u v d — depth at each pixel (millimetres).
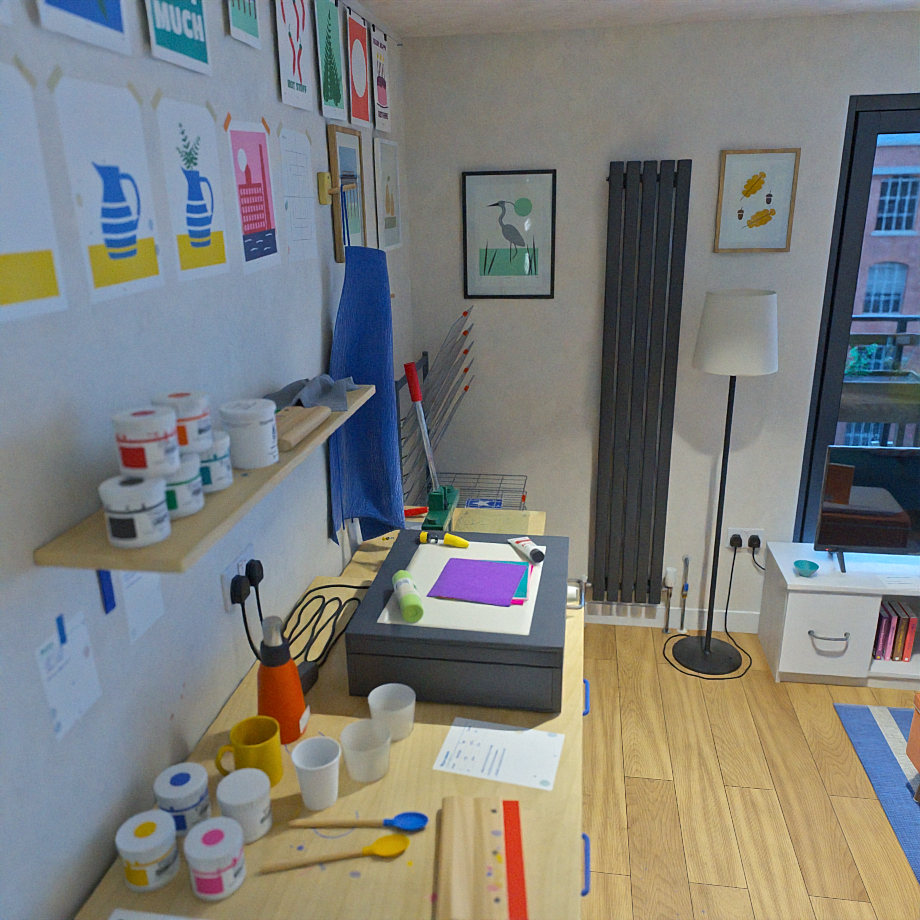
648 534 3293
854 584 2903
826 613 2945
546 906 1099
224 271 1535
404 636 1497
